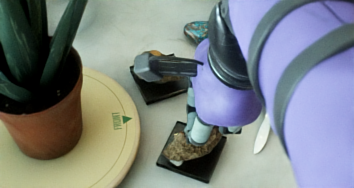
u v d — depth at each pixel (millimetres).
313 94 172
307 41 196
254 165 662
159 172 652
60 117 564
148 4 872
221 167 659
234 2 296
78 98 591
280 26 221
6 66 537
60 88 577
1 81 471
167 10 863
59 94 570
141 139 685
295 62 191
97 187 603
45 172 614
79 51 793
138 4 872
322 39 188
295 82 184
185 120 708
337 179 140
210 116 440
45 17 533
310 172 159
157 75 434
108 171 619
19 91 512
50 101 562
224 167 659
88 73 726
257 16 252
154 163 661
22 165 619
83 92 702
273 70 211
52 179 608
